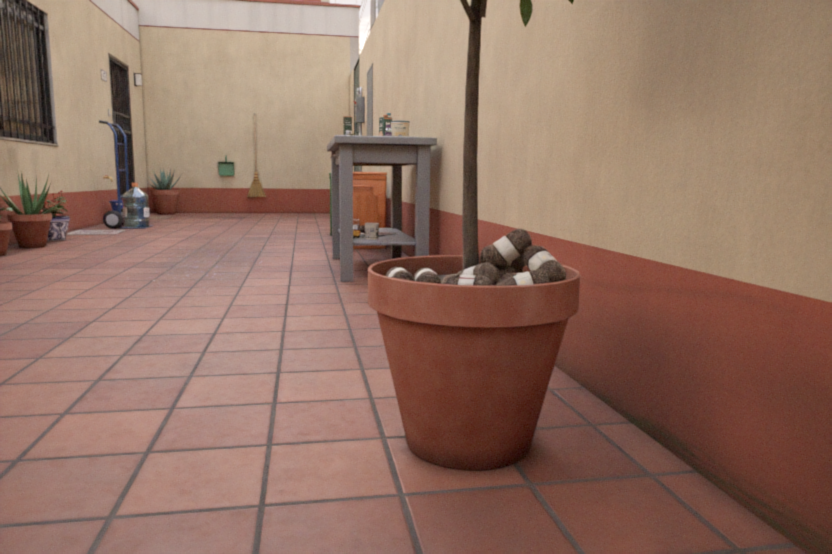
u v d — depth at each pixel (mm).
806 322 944
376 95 6316
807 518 948
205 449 1289
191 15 9150
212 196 9605
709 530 1011
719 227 1138
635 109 1418
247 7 9267
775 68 998
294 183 9791
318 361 1917
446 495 1113
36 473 1177
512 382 1145
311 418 1462
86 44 6834
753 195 1051
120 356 1946
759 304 1041
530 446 1322
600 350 1605
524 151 2131
